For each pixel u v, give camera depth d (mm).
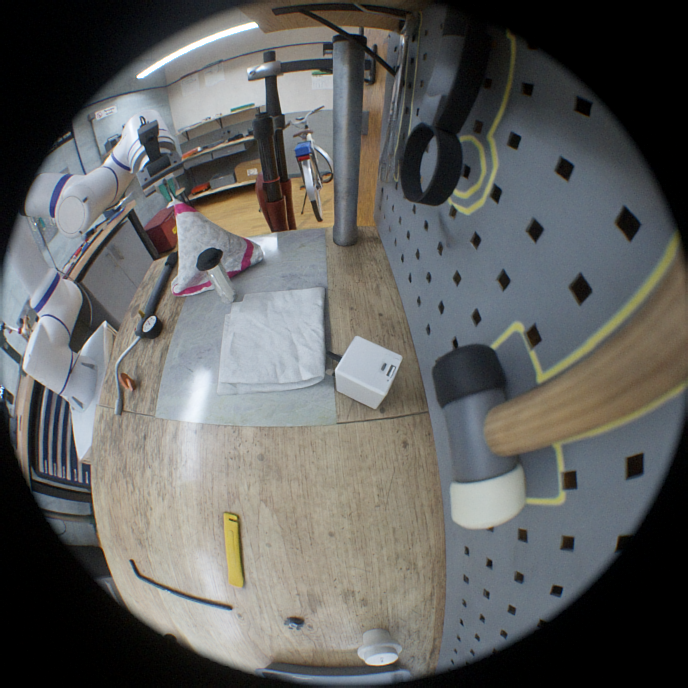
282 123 335
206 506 178
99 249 789
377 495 201
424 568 144
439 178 95
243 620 78
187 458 207
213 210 2371
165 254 1896
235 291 330
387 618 99
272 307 323
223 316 320
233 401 252
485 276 119
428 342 222
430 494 199
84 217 119
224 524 166
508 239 91
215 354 285
